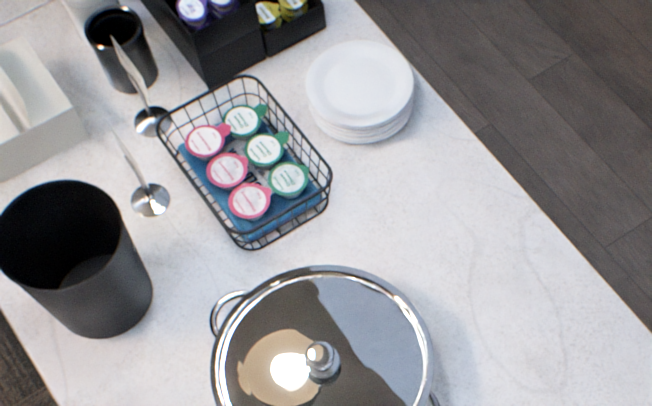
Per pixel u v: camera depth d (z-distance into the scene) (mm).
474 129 2345
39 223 1107
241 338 1117
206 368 1161
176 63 1344
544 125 2352
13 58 1257
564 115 2364
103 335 1159
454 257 1224
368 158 1283
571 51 2443
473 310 1194
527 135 2340
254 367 1103
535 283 1210
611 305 1199
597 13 2494
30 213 1085
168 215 1245
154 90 1325
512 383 1156
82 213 1125
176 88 1326
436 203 1256
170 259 1220
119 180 1266
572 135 2341
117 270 1053
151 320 1186
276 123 1278
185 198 1256
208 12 1247
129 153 1124
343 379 1097
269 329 1122
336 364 1085
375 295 1141
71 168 1273
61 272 1193
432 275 1214
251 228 1211
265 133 1240
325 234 1236
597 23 2480
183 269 1214
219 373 1098
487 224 1244
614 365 1166
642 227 2239
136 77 1192
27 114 1206
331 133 1268
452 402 1146
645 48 2449
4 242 1056
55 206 1101
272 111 1268
